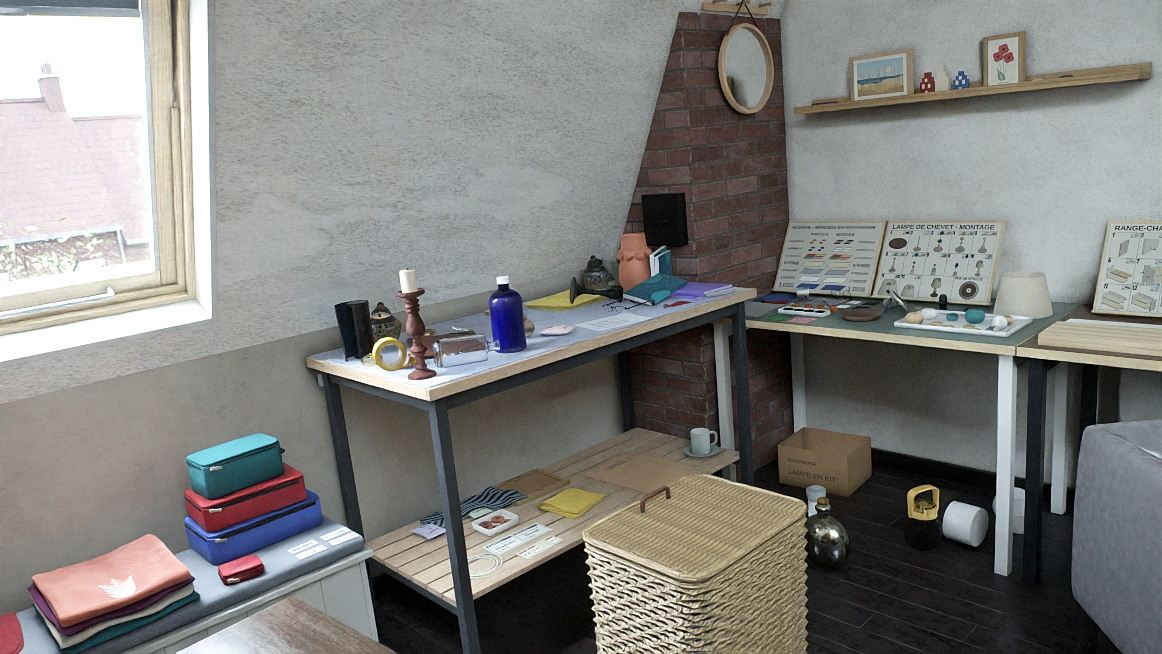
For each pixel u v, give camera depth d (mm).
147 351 2221
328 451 2645
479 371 2158
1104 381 2794
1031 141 2803
